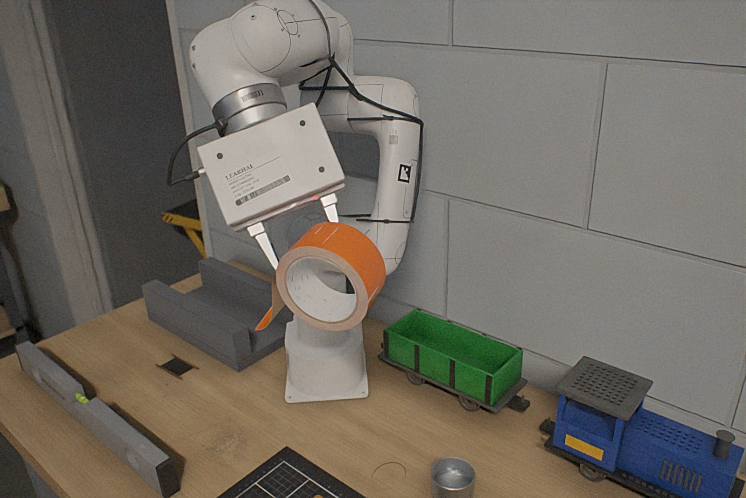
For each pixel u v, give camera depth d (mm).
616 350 860
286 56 610
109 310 2428
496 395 858
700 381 794
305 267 660
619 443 721
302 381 942
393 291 1118
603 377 760
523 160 853
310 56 645
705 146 694
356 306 608
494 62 830
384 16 921
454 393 955
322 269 881
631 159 754
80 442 875
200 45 623
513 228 902
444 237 995
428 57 896
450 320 1050
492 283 963
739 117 661
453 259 998
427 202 992
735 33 636
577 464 812
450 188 952
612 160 770
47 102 2036
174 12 1258
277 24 594
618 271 817
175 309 1092
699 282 751
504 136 859
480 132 882
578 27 741
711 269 736
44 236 2245
